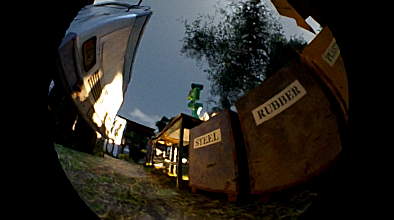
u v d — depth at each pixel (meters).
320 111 0.120
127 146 4.946
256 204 0.163
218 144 0.531
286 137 0.235
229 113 0.576
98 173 0.228
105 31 0.333
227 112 0.579
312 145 0.117
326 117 0.086
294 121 0.225
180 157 0.800
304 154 0.135
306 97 0.194
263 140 0.321
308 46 0.160
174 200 0.308
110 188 0.164
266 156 0.275
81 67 0.255
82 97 0.348
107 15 0.242
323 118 0.101
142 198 0.238
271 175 0.210
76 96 0.256
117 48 0.721
